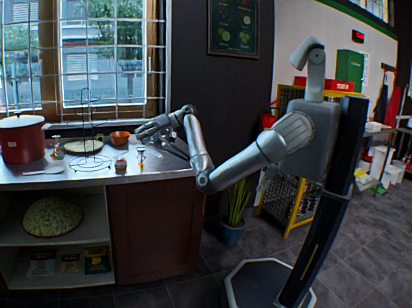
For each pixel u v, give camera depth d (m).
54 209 1.175
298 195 1.521
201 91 1.563
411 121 2.162
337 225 0.645
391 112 2.214
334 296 1.005
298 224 1.634
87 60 1.323
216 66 1.538
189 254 1.248
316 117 0.617
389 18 1.982
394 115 2.180
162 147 1.347
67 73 1.326
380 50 1.961
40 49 1.252
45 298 1.148
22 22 1.178
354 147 0.584
